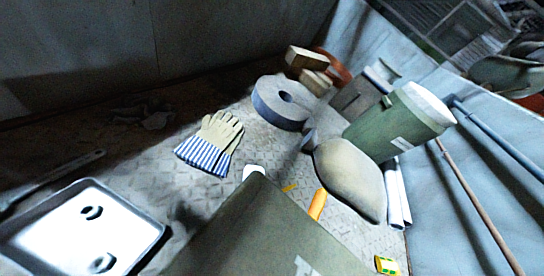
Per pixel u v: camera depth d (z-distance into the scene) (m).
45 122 0.340
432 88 1.329
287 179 0.572
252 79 0.843
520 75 0.878
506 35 1.267
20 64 0.281
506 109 0.727
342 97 1.086
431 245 0.615
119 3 0.331
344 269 0.325
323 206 0.531
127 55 0.406
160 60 0.488
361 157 0.673
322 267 0.305
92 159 0.337
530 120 0.624
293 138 0.726
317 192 0.563
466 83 1.045
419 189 0.813
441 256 0.570
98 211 0.296
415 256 0.634
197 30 0.523
